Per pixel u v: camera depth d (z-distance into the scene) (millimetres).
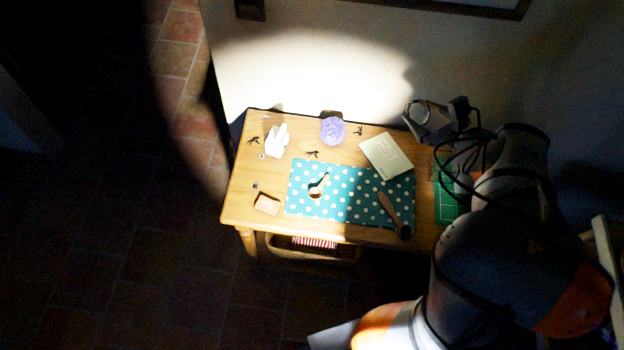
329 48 1313
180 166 2354
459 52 1251
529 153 857
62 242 2156
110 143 2412
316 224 1406
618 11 1067
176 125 2471
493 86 1347
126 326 1984
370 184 1471
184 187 2299
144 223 2206
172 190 2290
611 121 1404
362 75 1392
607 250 1129
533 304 581
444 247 643
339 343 1316
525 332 1996
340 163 1507
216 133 2452
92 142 2413
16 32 2764
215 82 2611
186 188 2296
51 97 2547
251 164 1501
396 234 1394
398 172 1481
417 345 790
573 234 673
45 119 2230
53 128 2302
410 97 1448
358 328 962
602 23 1101
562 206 1915
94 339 1959
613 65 1210
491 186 786
